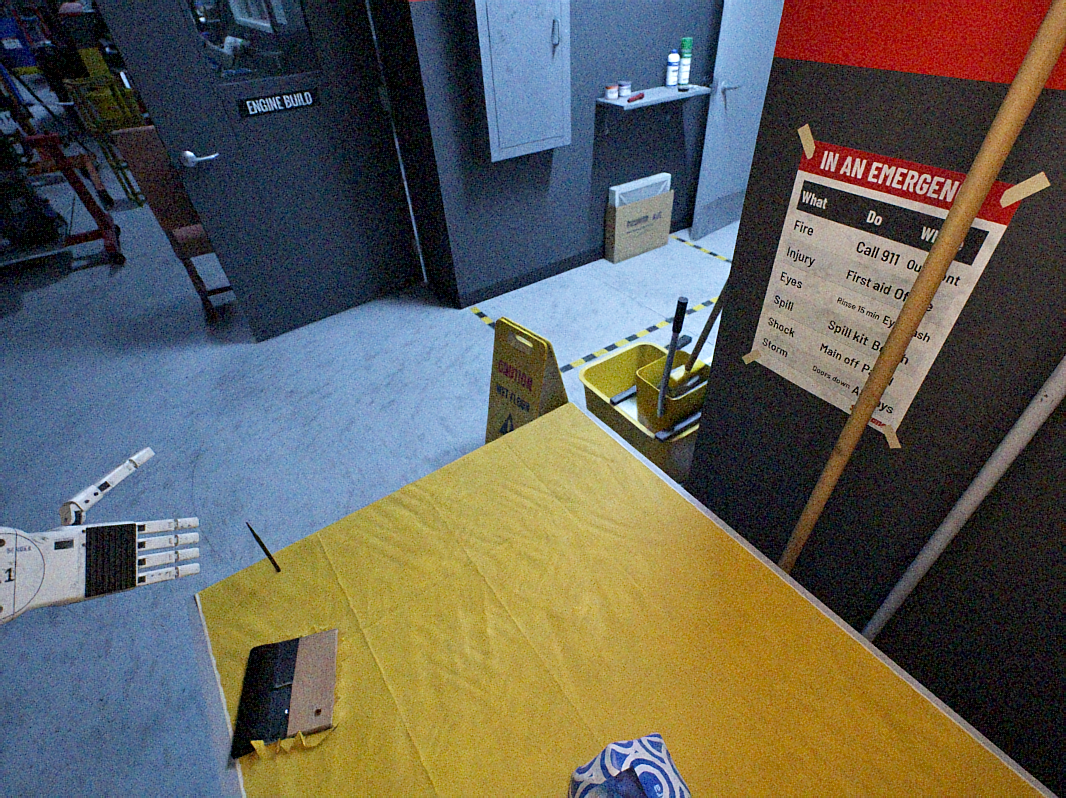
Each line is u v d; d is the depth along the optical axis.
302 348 2.972
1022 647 0.852
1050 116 0.583
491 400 2.170
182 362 2.902
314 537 1.002
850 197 0.791
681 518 1.012
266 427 2.469
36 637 1.717
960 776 0.686
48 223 3.974
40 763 1.441
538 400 1.965
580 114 3.031
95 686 1.593
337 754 0.727
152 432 2.467
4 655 1.674
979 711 0.968
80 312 3.370
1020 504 0.769
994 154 0.570
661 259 3.694
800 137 0.818
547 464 1.131
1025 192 0.625
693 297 3.274
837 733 0.728
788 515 1.176
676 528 0.995
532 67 2.570
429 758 0.720
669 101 3.353
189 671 1.618
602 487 1.077
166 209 2.791
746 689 0.775
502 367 2.056
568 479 1.097
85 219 4.658
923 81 0.664
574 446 1.170
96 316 3.324
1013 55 0.588
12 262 3.999
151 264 3.894
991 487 0.748
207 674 0.816
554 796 0.683
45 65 7.354
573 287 3.421
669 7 3.009
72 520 0.548
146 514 2.093
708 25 3.231
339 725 0.752
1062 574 0.760
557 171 3.140
